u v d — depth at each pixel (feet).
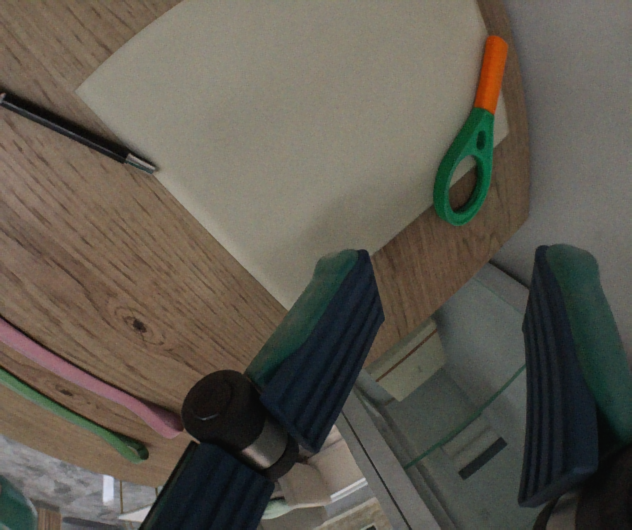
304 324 0.171
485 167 0.550
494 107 0.452
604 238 0.523
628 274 0.462
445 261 0.730
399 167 0.516
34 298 0.402
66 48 0.236
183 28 0.282
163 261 0.464
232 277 0.528
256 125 0.395
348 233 0.561
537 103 0.516
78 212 0.368
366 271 0.210
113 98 0.303
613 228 0.470
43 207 0.340
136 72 0.296
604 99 0.298
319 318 0.174
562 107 0.442
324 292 0.189
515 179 0.669
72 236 0.382
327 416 0.178
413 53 0.390
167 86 0.322
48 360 0.469
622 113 0.269
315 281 0.210
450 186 0.589
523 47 0.423
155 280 0.477
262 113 0.388
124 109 0.318
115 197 0.380
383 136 0.469
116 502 7.106
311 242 0.543
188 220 0.442
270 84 0.366
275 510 6.066
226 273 0.519
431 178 0.557
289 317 0.188
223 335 0.596
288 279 0.572
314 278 0.215
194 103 0.349
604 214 0.487
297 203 0.490
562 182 0.602
